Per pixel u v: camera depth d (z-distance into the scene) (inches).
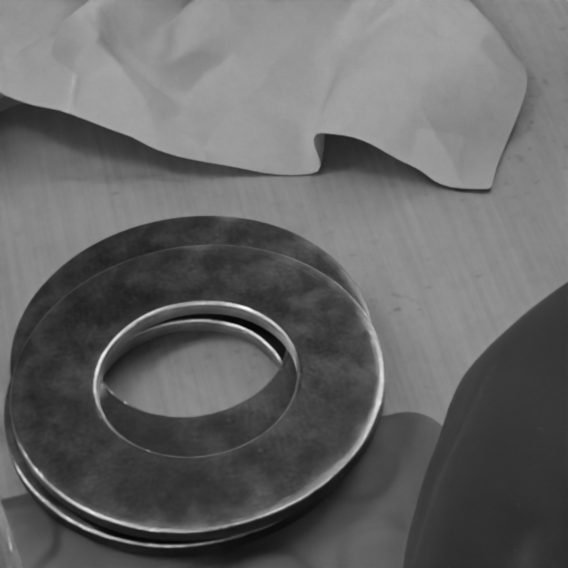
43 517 16.67
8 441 17.12
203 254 18.31
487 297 18.43
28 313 18.11
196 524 15.80
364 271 18.77
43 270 19.02
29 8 20.71
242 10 20.42
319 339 17.33
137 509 15.96
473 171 19.63
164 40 20.93
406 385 17.70
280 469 16.18
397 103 19.39
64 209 19.63
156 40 20.97
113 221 19.46
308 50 20.65
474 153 19.72
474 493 13.94
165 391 17.81
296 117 20.35
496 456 14.12
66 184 19.90
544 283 18.52
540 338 14.96
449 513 13.97
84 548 16.41
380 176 19.71
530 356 14.82
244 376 17.89
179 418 16.95
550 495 13.81
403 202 19.42
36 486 16.69
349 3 20.85
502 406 14.48
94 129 20.48
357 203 19.45
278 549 16.29
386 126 19.24
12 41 20.47
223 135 20.06
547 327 15.04
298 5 20.63
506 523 13.75
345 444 16.34
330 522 16.46
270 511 15.85
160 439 16.77
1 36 20.37
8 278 18.97
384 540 16.29
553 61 20.85
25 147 20.34
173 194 19.70
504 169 19.68
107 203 19.66
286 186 19.69
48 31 20.76
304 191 19.62
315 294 17.78
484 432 14.36
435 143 19.50
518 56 20.95
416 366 17.86
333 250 19.00
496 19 21.42
